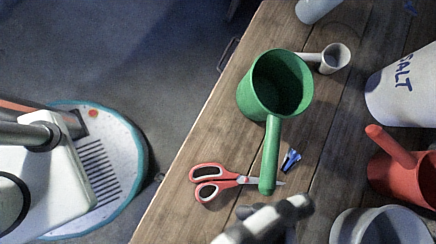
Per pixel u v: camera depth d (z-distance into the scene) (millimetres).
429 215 435
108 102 1100
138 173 855
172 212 332
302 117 429
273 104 410
